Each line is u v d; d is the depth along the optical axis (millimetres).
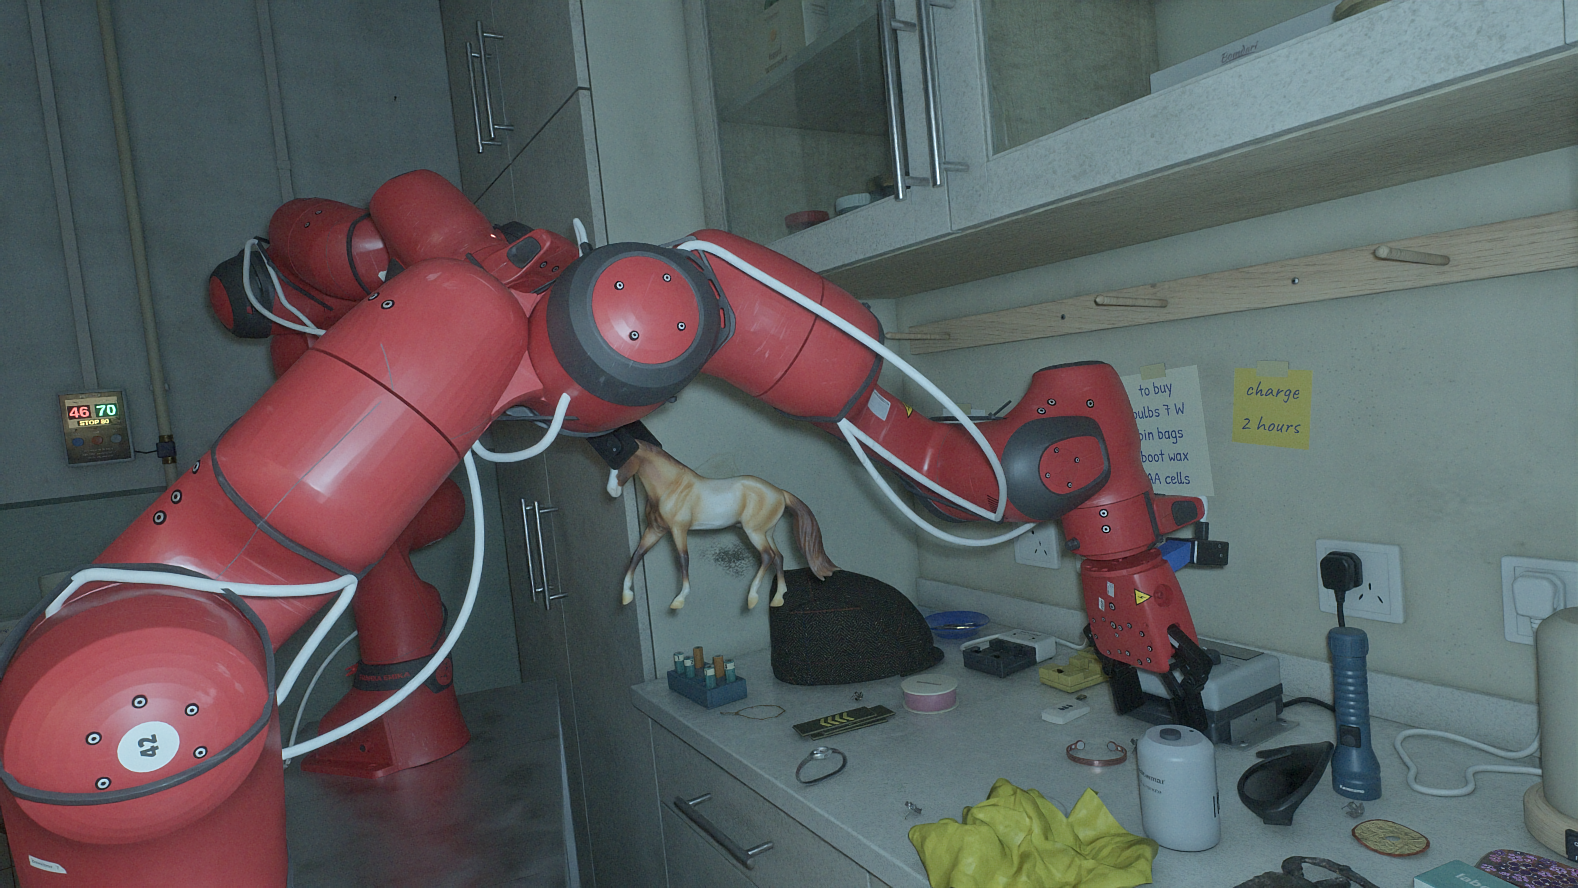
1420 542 883
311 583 512
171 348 2037
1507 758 815
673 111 1316
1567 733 654
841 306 651
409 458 499
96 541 1963
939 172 833
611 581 1369
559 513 1571
